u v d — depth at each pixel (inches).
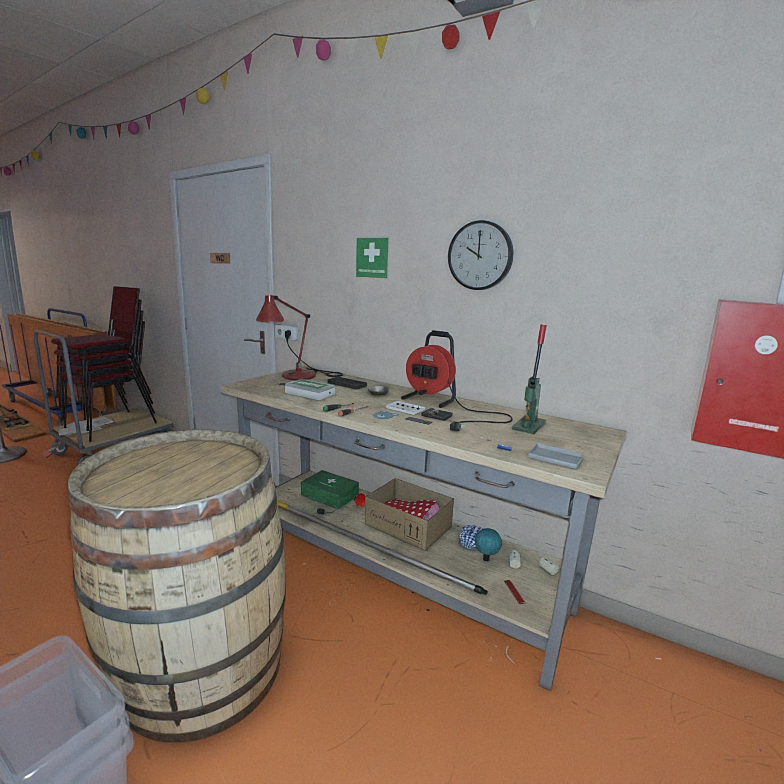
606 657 69.05
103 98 131.78
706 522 66.25
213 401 130.58
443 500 87.75
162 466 57.03
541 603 67.66
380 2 77.31
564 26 62.76
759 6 50.43
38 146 162.92
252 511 52.48
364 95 83.09
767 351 53.85
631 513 72.25
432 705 60.65
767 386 54.58
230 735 55.18
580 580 74.73
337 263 94.91
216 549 48.59
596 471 54.99
